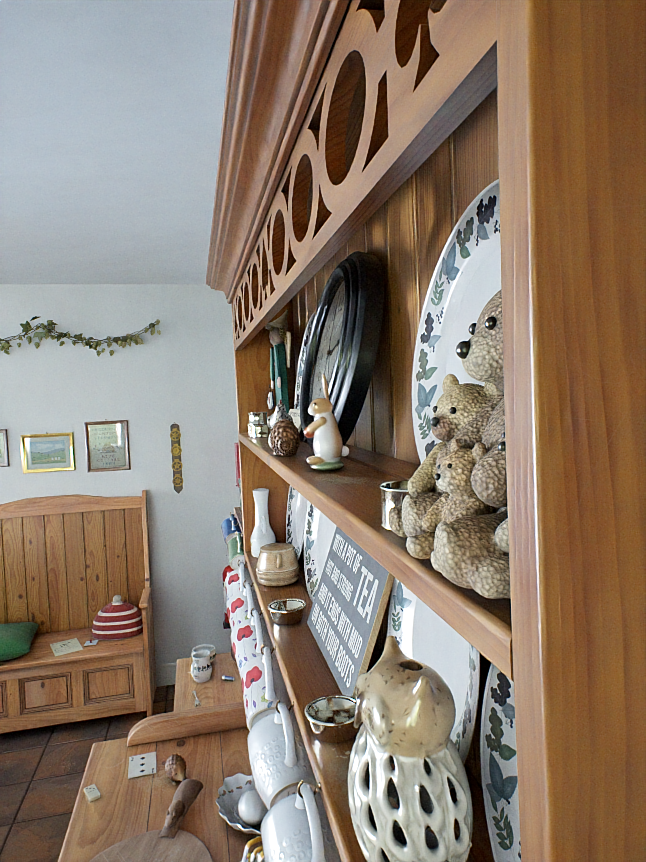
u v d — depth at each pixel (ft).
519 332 0.688
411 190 2.383
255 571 4.650
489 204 1.691
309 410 2.389
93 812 4.350
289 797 2.208
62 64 4.524
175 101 5.121
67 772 10.422
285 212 2.247
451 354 1.944
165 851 3.854
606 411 0.683
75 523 12.727
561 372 0.670
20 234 8.872
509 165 0.693
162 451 13.121
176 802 4.131
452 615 0.917
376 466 2.468
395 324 2.645
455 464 0.983
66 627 12.779
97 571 12.854
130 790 4.564
